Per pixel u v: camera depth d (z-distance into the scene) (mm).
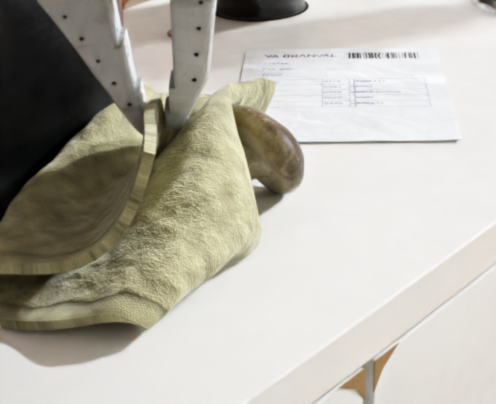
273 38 598
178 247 355
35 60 403
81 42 379
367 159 456
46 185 395
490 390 447
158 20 634
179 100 394
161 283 344
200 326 349
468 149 462
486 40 586
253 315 354
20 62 399
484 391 443
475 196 423
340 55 568
